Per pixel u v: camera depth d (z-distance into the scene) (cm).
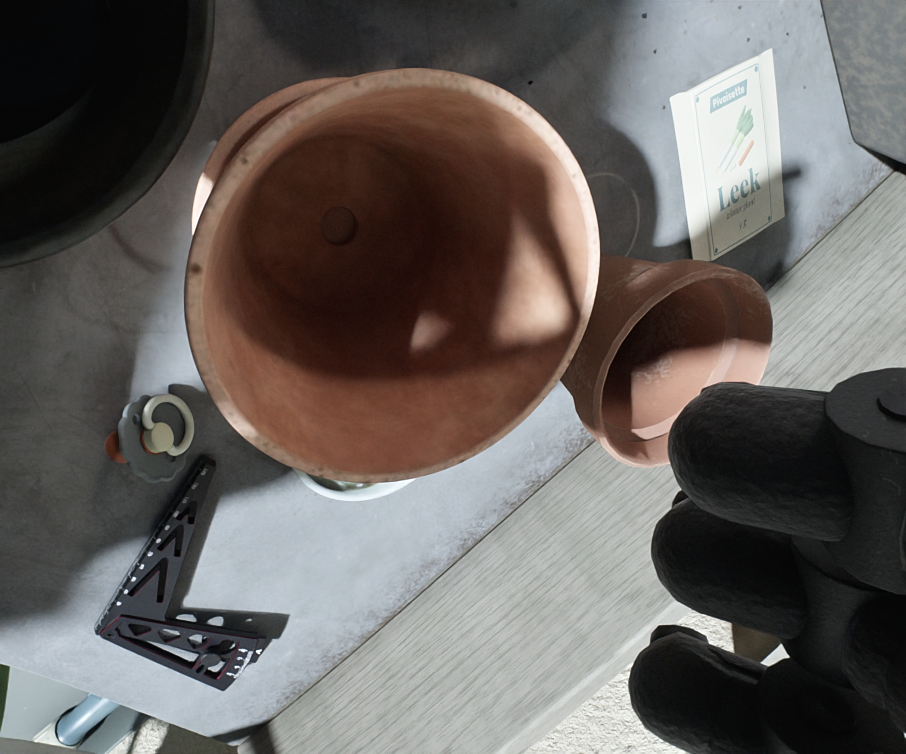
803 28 36.6
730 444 5.9
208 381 17.8
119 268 27.4
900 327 37.1
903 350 36.0
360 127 24.1
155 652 35.9
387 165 28.7
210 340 17.6
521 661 36.8
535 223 23.0
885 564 5.2
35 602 32.7
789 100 38.5
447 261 28.8
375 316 30.0
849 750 6.6
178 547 34.9
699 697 7.5
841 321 39.8
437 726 36.9
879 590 6.0
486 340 25.8
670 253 40.0
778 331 42.2
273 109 24.1
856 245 43.0
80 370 28.6
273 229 27.9
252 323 23.2
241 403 18.9
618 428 33.6
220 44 25.2
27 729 64.3
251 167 15.8
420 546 42.5
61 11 19.4
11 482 29.4
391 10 27.3
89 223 14.6
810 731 6.8
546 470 44.3
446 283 28.7
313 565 39.4
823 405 5.6
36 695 62.8
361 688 41.7
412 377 26.4
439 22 28.3
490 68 30.2
